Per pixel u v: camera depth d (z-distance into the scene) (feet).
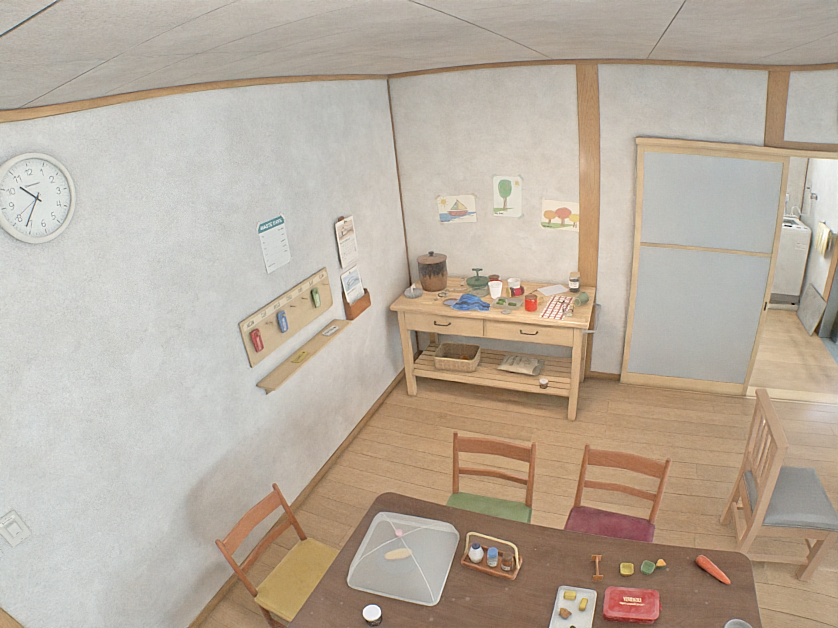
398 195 12.524
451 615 4.641
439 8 3.541
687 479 8.810
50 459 4.571
